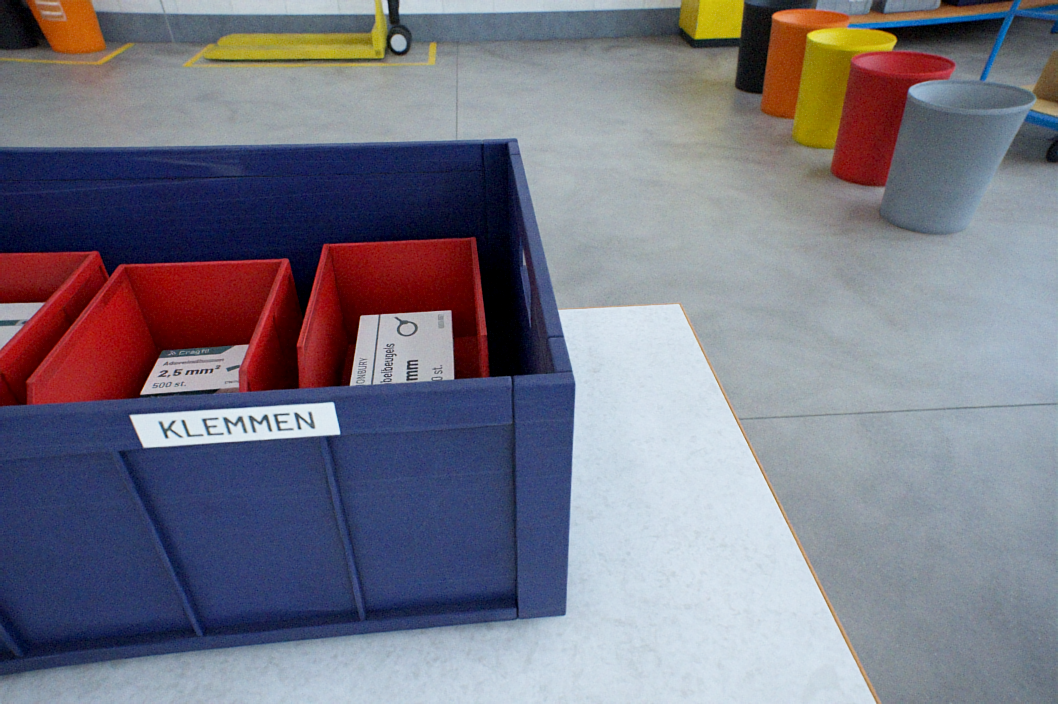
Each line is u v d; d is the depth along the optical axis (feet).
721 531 1.895
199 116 13.804
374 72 16.476
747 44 14.476
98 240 2.352
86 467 1.292
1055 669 4.608
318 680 1.571
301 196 2.319
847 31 12.157
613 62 17.102
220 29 18.478
